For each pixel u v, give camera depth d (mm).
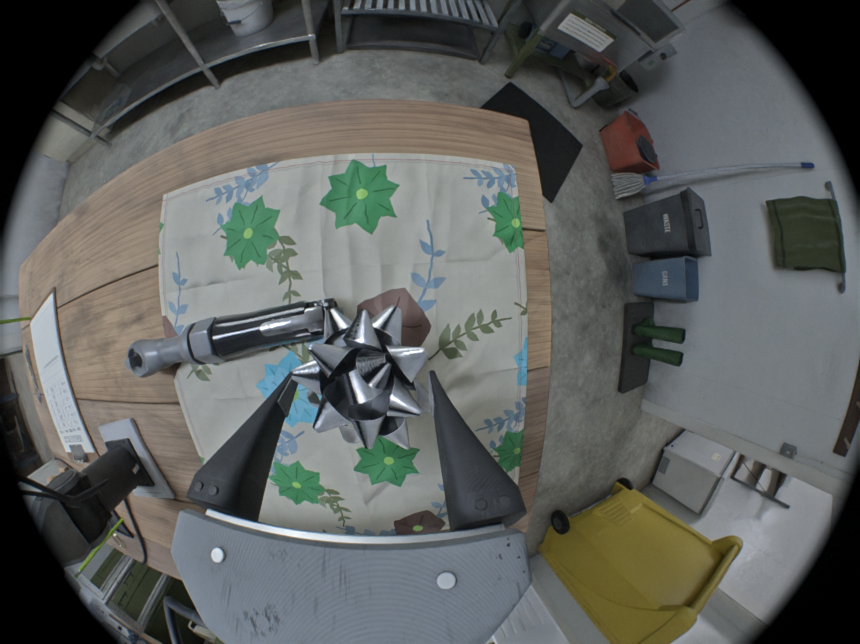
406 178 200
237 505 65
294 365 199
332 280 198
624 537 959
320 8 433
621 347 1312
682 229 812
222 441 186
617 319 1271
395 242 206
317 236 189
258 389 193
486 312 234
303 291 193
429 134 198
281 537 52
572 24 429
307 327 167
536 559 1432
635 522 1045
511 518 78
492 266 230
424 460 241
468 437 106
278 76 646
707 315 932
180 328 164
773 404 453
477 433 251
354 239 198
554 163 1035
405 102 186
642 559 735
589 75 1030
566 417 1261
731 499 988
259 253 178
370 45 688
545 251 243
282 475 206
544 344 257
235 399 187
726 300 787
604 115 1095
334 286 199
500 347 243
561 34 513
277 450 202
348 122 178
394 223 204
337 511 226
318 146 176
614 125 948
